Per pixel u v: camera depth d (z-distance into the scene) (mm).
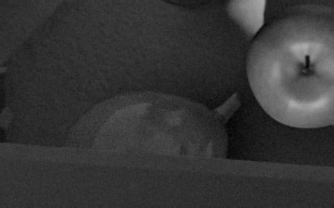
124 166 68
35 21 453
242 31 416
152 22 431
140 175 67
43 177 65
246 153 423
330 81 344
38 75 455
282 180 68
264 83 357
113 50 439
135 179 66
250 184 67
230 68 421
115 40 438
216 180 67
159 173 67
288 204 64
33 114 459
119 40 438
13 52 459
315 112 350
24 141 463
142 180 66
